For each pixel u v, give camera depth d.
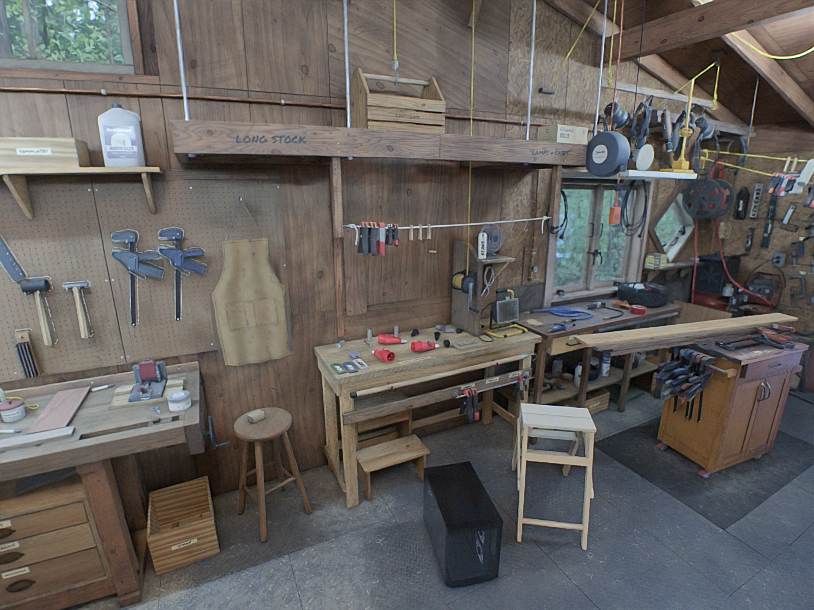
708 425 2.554
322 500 2.474
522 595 1.866
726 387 2.426
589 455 2.114
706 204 3.588
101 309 1.975
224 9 1.915
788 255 3.824
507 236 3.006
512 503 2.443
